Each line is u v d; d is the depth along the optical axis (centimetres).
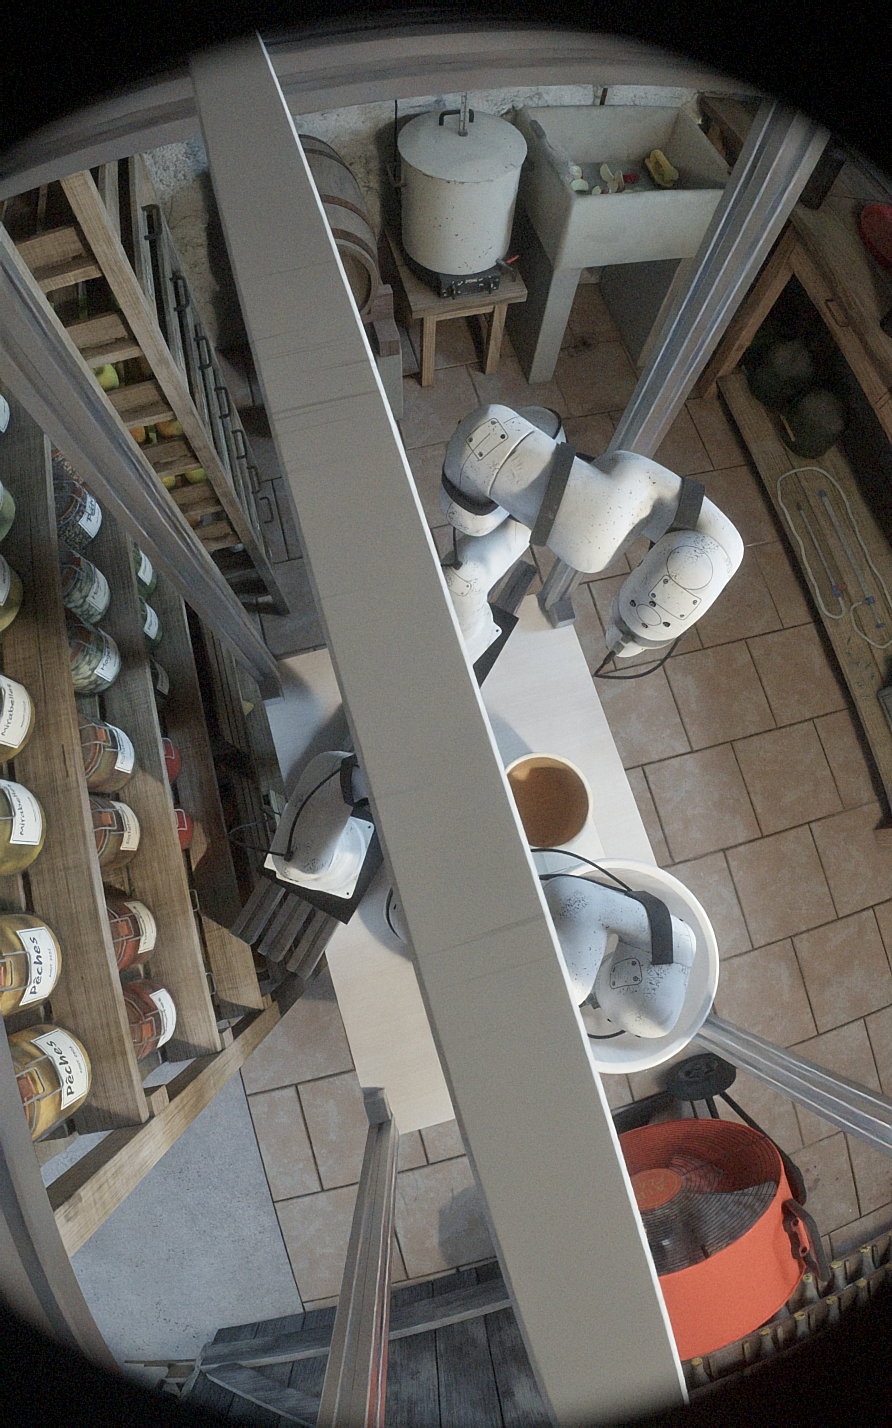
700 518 55.6
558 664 116.8
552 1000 14.8
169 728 119.5
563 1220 13.7
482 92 162.1
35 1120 49.3
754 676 213.9
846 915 198.0
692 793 204.7
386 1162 81.6
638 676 63.3
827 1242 174.4
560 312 202.8
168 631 123.6
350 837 97.1
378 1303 52.1
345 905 102.2
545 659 116.9
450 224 169.1
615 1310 13.2
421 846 15.4
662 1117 183.2
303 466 17.6
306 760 111.7
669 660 214.2
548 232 175.9
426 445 229.9
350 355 18.4
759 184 39.3
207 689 152.3
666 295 204.5
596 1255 13.5
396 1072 101.2
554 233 172.4
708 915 196.6
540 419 67.1
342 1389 40.9
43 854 63.7
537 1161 14.0
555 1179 13.9
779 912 197.2
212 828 115.8
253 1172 176.8
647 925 58.6
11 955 53.1
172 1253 170.3
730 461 232.2
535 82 29.3
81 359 91.5
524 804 109.3
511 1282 13.3
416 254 184.6
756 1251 111.8
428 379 231.2
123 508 56.1
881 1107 58.0
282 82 26.9
